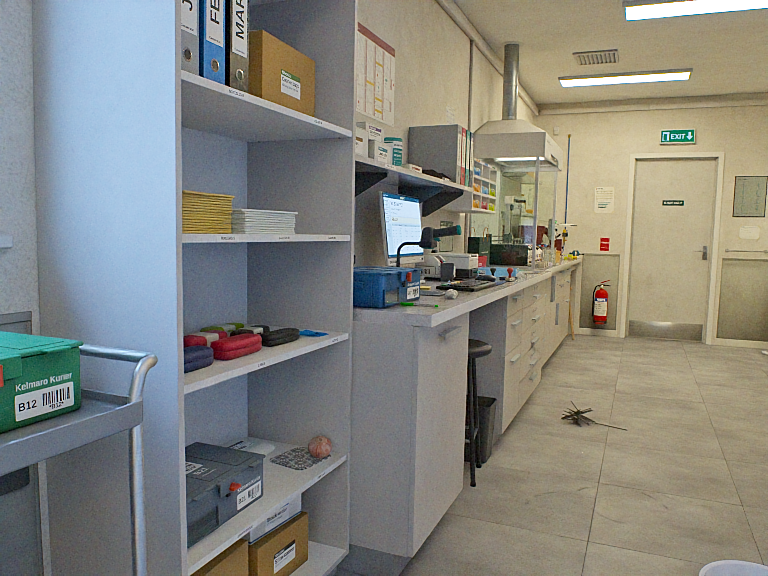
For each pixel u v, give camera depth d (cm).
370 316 194.2
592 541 228.5
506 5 407.8
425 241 247.4
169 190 118.3
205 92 129.4
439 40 380.2
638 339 688.5
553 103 708.3
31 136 131.7
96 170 125.5
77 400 101.0
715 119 644.2
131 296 124.5
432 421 206.5
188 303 180.5
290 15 192.3
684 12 401.0
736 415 395.9
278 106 149.5
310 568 188.8
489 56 482.9
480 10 418.4
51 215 131.8
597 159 694.5
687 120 654.9
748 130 632.9
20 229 130.7
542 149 439.0
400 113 327.7
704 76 569.9
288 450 199.6
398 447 194.2
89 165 126.2
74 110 126.6
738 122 635.9
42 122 130.7
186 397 182.0
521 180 608.5
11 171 127.9
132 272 123.8
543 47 497.6
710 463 309.9
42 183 132.1
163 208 119.3
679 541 229.0
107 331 128.0
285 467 185.1
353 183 189.4
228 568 154.3
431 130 332.7
